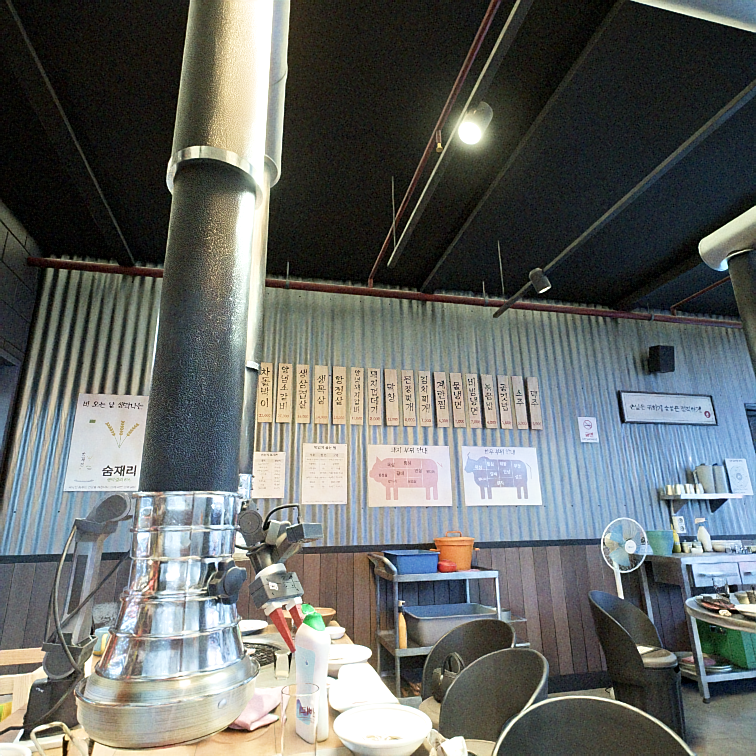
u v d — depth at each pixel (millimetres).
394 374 3537
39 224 2946
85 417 2994
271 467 3163
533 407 3722
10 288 2817
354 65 1954
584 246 3288
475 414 3595
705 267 3343
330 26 1799
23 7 1705
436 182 1900
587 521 3586
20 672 2583
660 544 3405
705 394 4125
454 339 3746
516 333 3886
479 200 2779
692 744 2433
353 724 857
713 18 1340
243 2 776
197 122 696
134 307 3268
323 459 3253
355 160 2469
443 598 3184
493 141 2360
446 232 3101
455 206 2845
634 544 3172
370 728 863
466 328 3806
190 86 722
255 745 842
